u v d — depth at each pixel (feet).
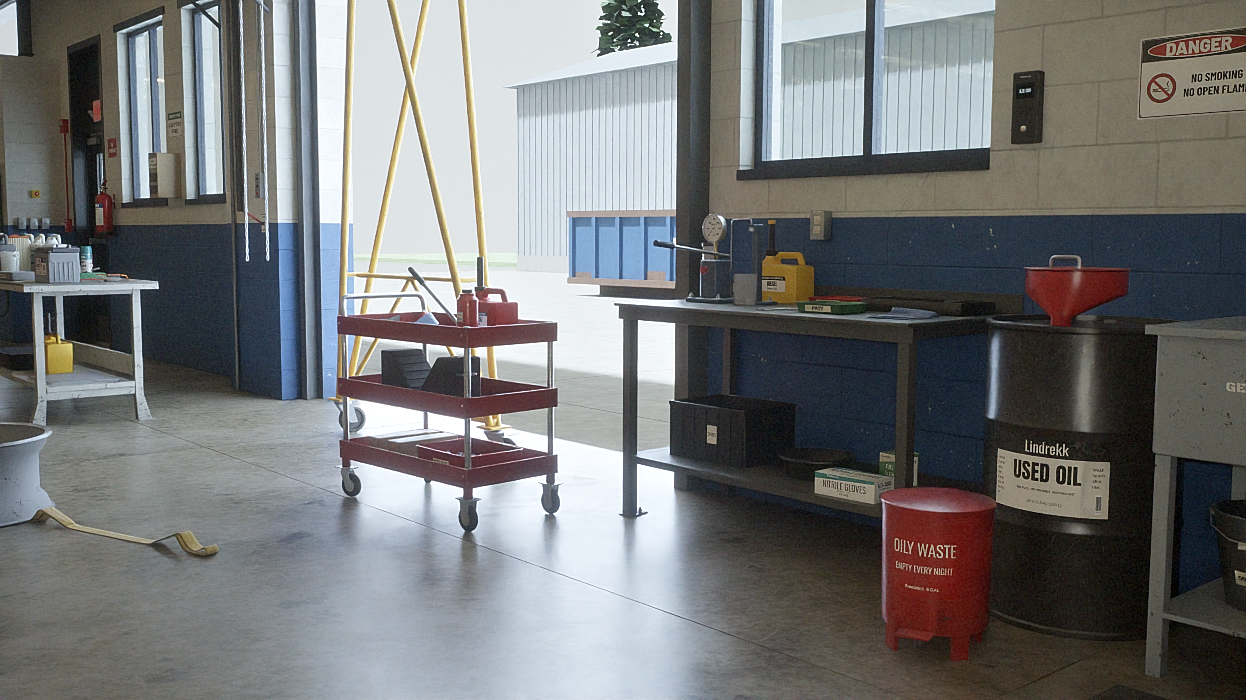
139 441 20.986
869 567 13.207
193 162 31.961
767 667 10.134
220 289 30.558
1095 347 10.627
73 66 39.020
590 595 12.136
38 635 10.858
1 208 39.449
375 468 18.662
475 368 15.765
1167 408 9.694
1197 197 11.777
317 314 26.437
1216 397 9.393
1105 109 12.438
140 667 10.070
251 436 21.553
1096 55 12.477
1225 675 9.996
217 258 30.586
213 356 31.177
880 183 14.671
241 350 27.756
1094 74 12.506
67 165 39.795
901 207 14.456
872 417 14.979
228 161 27.675
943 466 14.220
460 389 15.643
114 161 36.183
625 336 15.367
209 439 21.221
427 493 16.878
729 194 16.637
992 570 11.525
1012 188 13.309
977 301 13.514
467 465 14.623
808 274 15.287
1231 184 11.525
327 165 26.163
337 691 9.561
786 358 16.013
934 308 13.164
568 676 9.907
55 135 39.889
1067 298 10.827
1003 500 11.319
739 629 11.109
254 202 26.717
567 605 11.805
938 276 14.115
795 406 15.187
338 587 12.373
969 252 13.776
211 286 30.998
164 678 9.823
